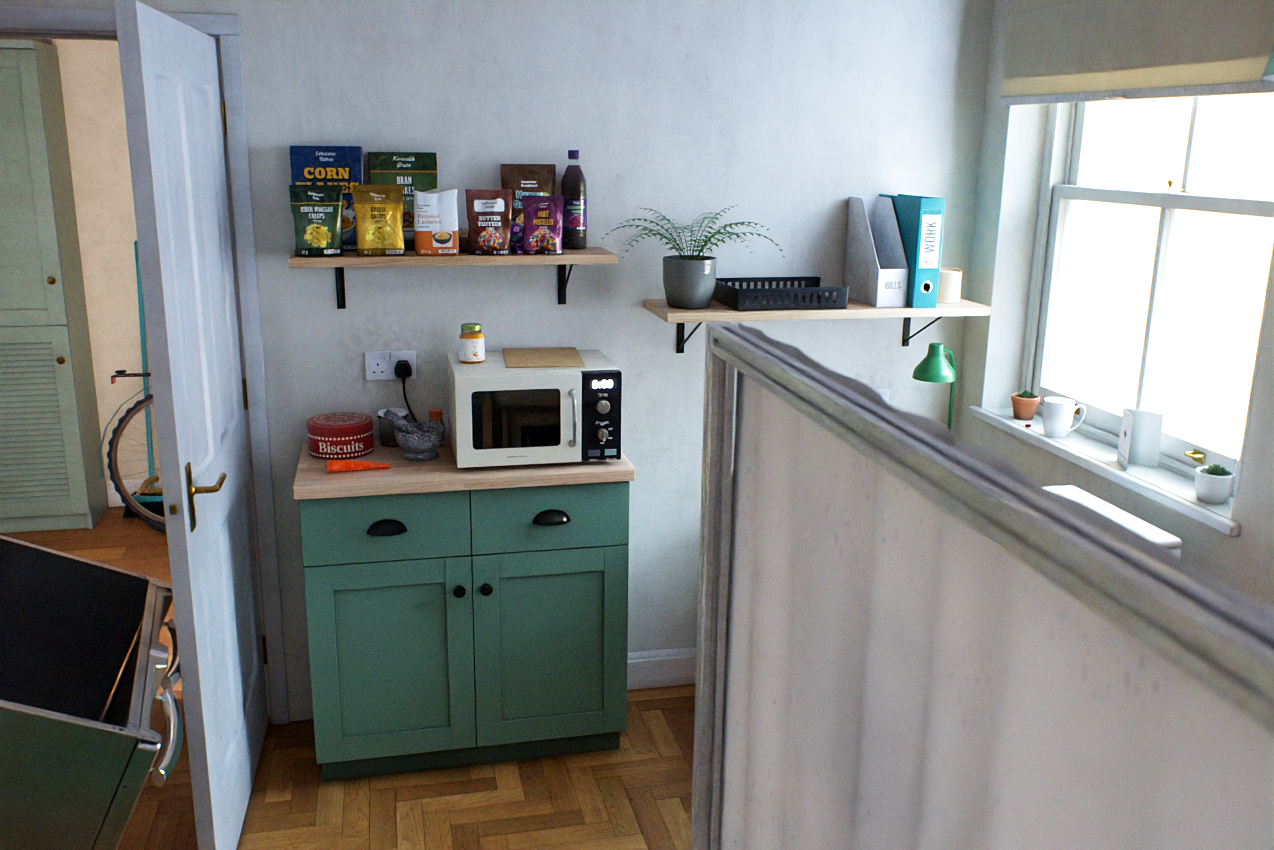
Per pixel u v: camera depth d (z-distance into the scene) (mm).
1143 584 550
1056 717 709
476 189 3011
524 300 3308
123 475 5422
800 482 1158
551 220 3047
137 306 5246
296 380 3216
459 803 3054
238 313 3177
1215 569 2592
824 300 3229
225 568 2821
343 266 2937
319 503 2888
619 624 3168
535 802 3063
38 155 4677
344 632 2998
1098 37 2896
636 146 3270
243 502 3155
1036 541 652
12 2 2825
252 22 2960
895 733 953
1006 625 750
